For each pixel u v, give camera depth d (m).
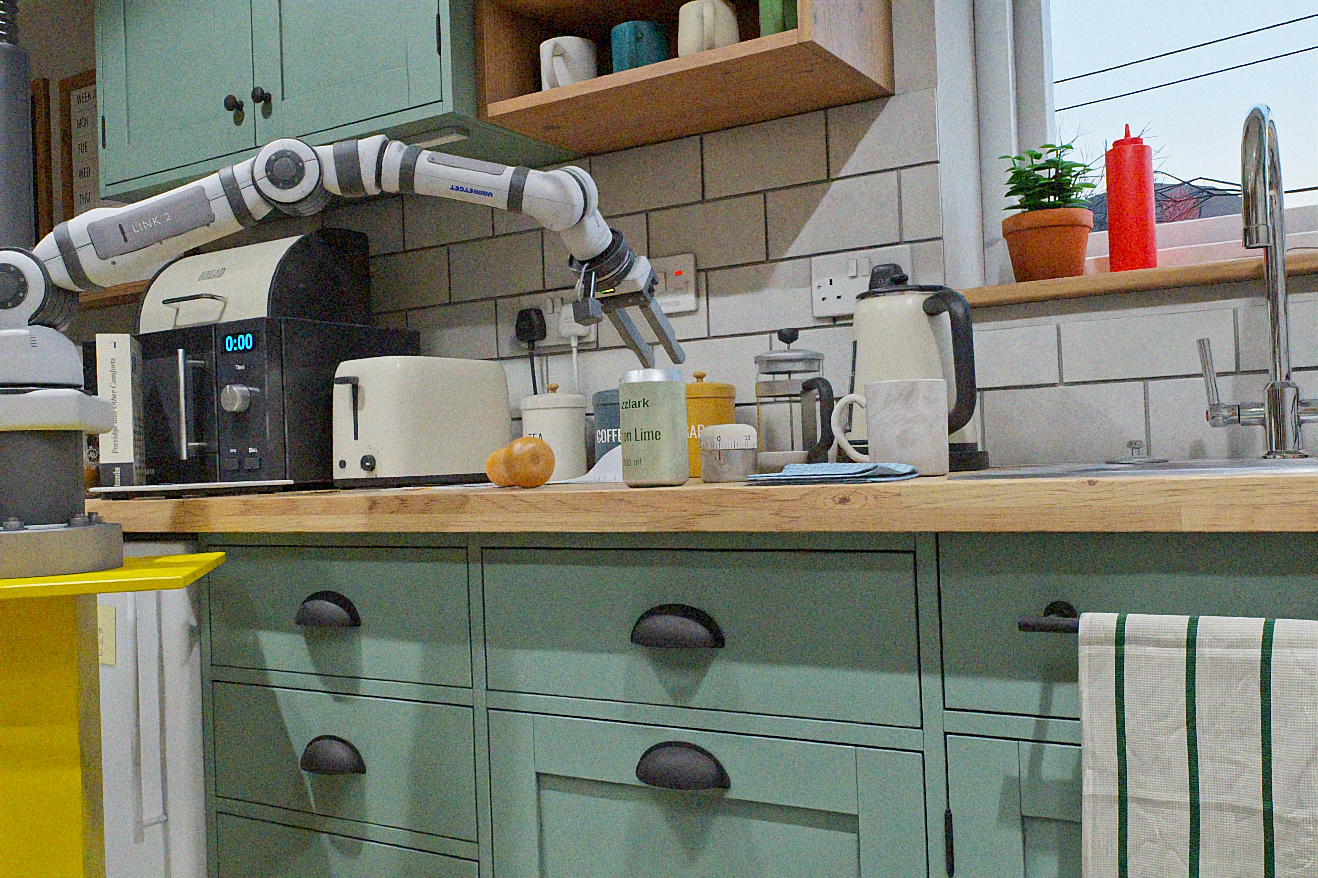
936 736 1.005
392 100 1.684
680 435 1.172
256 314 1.847
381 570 1.344
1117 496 0.889
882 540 1.030
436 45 1.640
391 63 1.693
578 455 1.801
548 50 1.643
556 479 1.783
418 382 1.721
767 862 1.097
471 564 1.274
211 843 1.504
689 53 1.564
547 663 1.222
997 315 1.557
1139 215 1.469
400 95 1.676
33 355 1.195
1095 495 0.898
